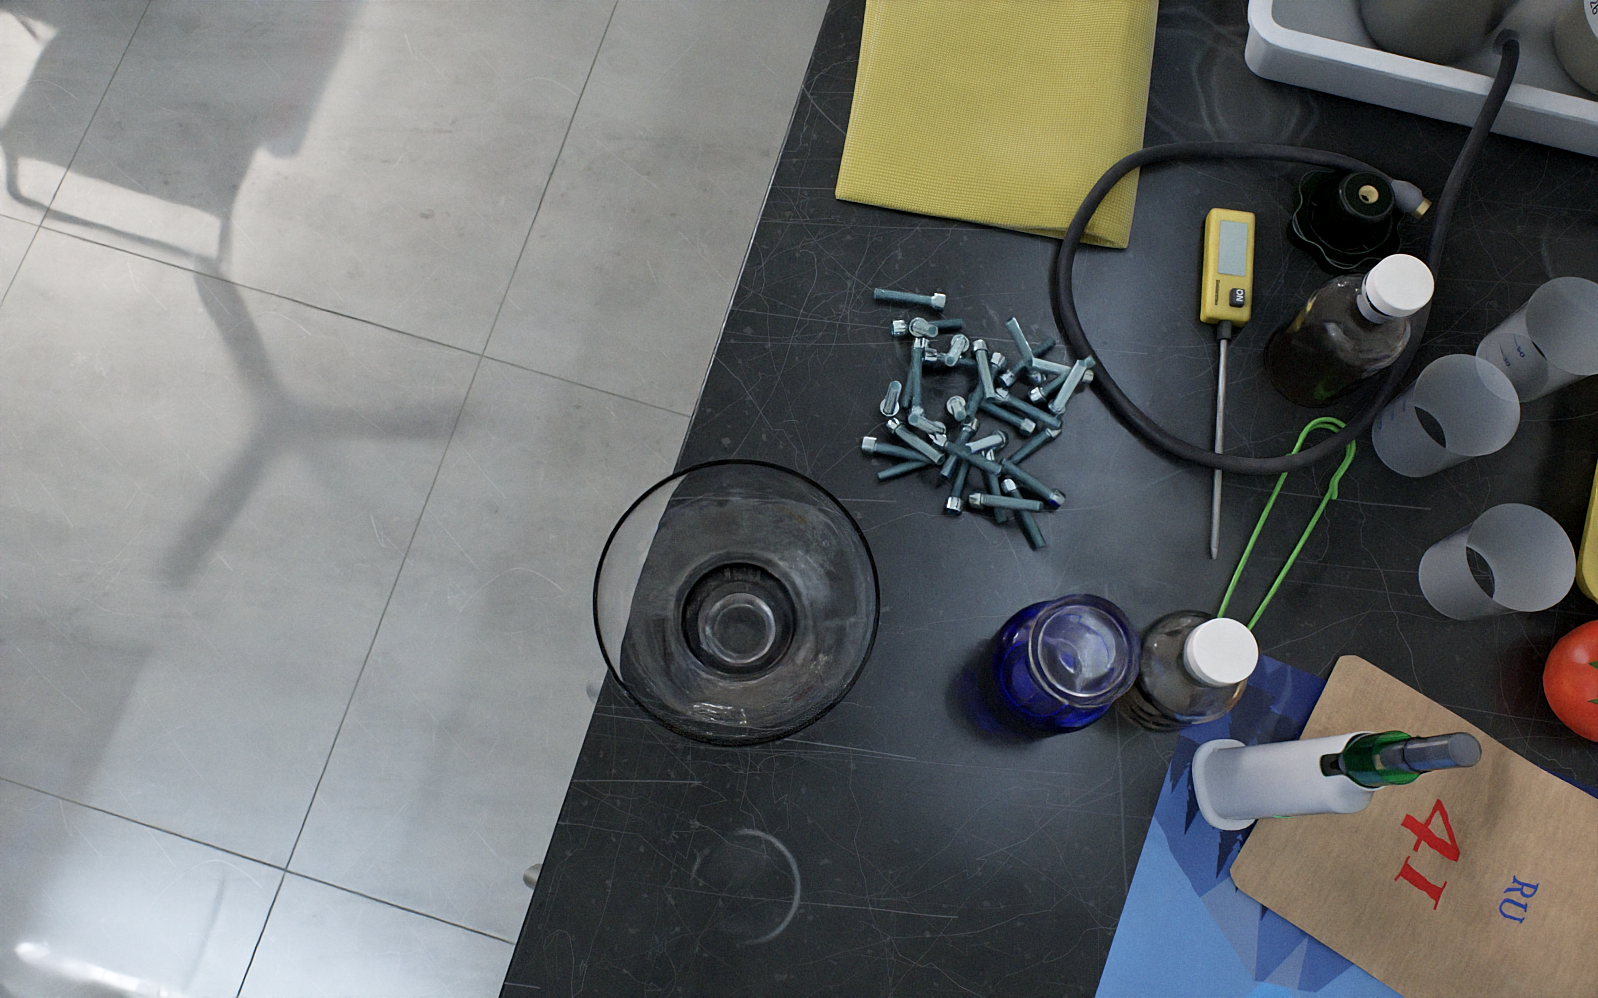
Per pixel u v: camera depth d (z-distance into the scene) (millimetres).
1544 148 695
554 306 1632
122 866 1454
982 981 585
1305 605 630
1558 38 699
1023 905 593
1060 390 639
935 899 593
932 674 620
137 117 1693
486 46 1725
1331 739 478
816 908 592
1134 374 660
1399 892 589
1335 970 587
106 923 1439
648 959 585
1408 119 699
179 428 1585
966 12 706
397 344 1616
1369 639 626
